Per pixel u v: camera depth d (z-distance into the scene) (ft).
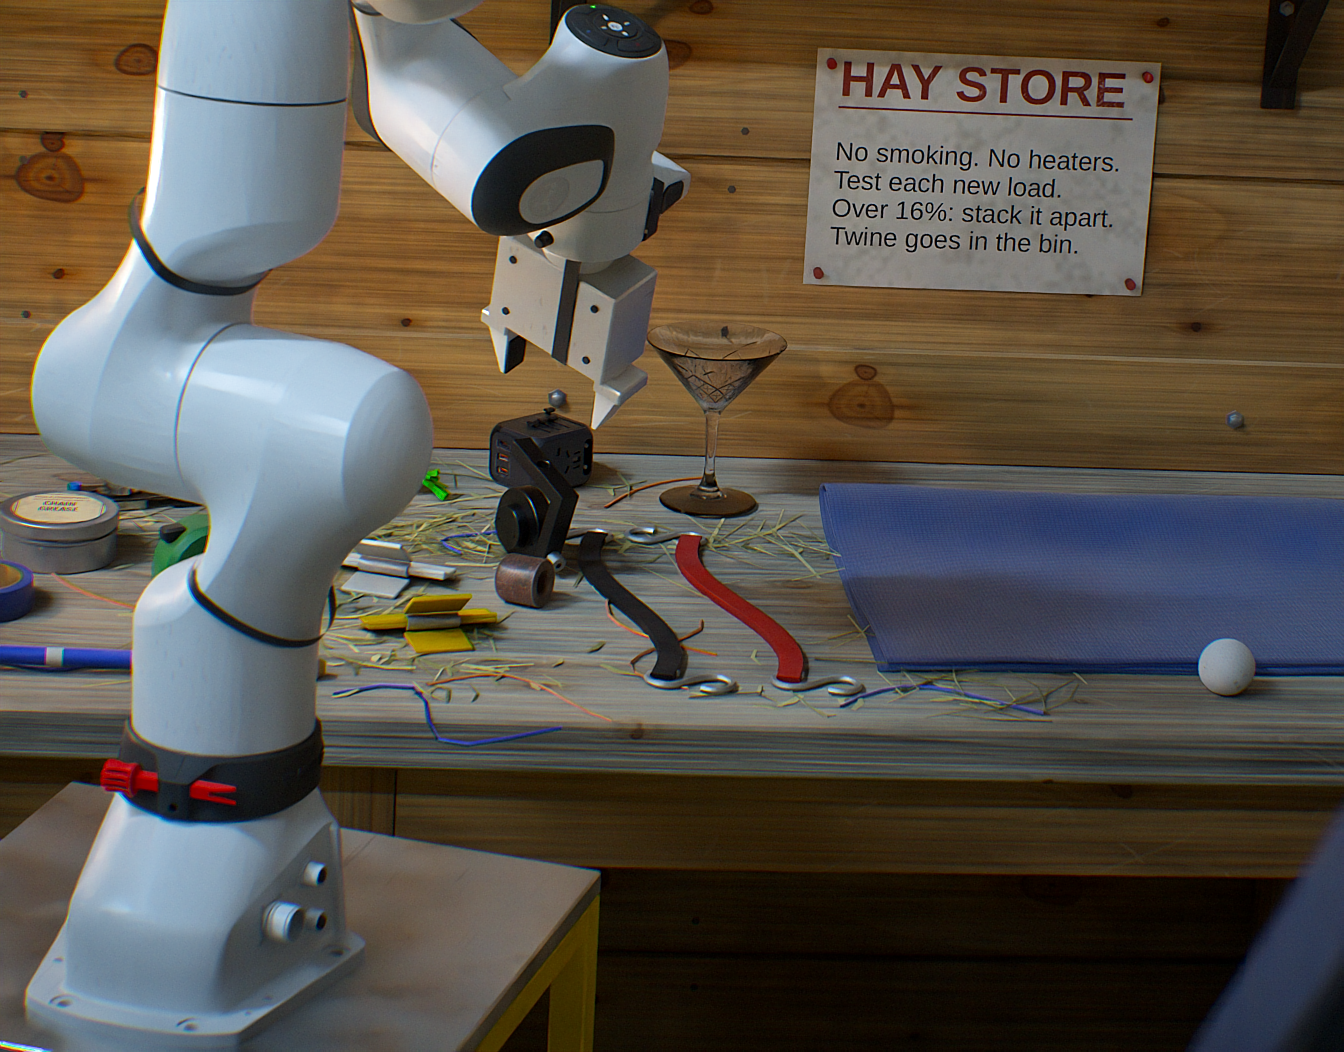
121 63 10.537
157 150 7.111
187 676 7.245
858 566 10.034
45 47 10.502
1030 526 10.376
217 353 7.161
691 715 8.973
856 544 10.194
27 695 8.795
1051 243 10.946
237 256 7.089
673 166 9.005
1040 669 9.402
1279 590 10.087
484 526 10.210
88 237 10.655
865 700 9.144
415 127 8.474
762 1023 11.503
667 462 10.867
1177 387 11.033
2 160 10.572
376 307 10.796
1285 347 11.119
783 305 10.923
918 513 10.357
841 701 9.121
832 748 8.960
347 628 9.381
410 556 9.683
